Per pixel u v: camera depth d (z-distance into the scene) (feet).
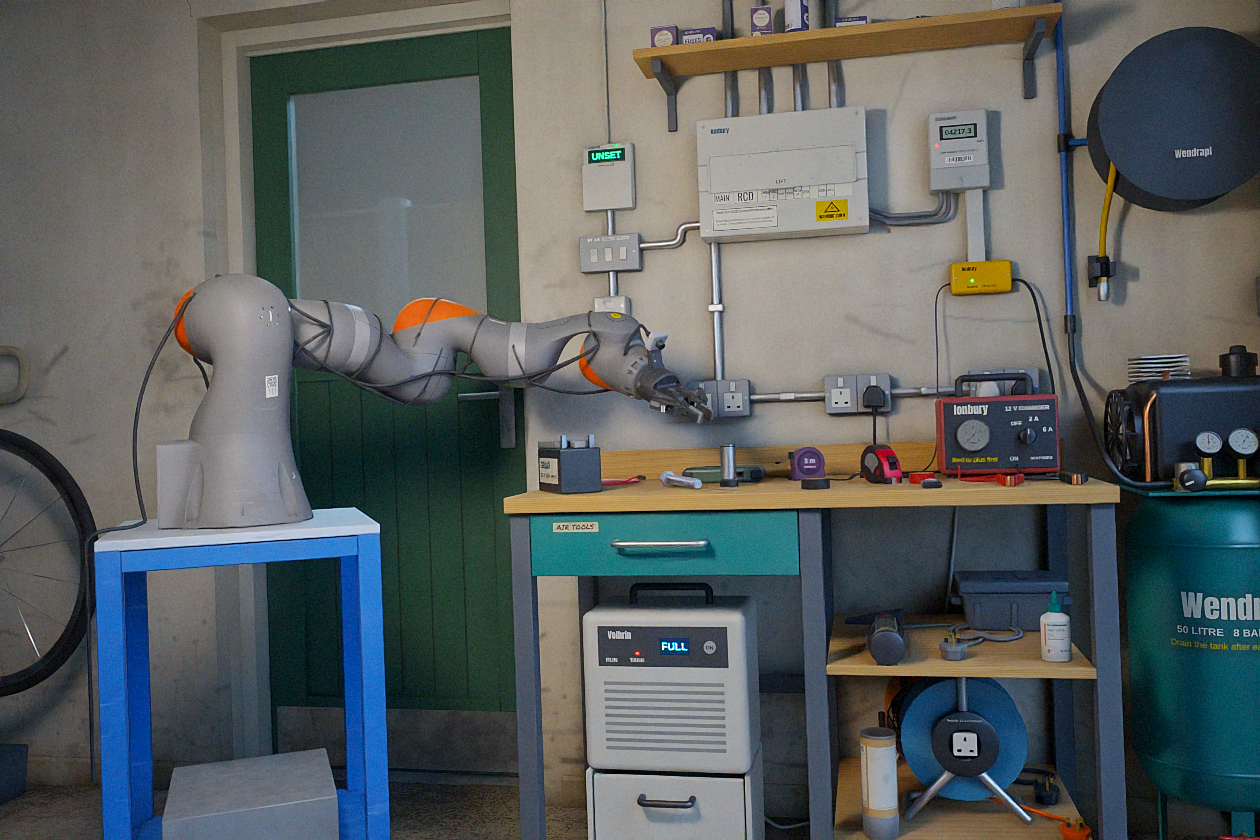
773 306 8.305
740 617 6.853
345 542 5.841
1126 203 7.766
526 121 8.728
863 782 6.591
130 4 9.505
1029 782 7.366
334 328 6.628
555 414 8.677
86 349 9.602
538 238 8.707
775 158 7.960
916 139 8.077
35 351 9.715
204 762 9.354
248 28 9.653
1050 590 7.141
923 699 6.873
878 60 8.136
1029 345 7.907
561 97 8.665
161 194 9.440
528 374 7.181
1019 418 7.088
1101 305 7.802
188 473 6.068
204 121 9.426
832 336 8.210
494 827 8.266
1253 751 6.459
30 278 9.725
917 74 8.075
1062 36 7.792
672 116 8.432
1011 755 6.760
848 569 8.186
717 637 6.859
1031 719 7.906
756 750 7.355
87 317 9.600
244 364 6.025
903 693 8.100
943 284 8.036
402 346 7.177
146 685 6.676
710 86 8.408
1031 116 7.903
